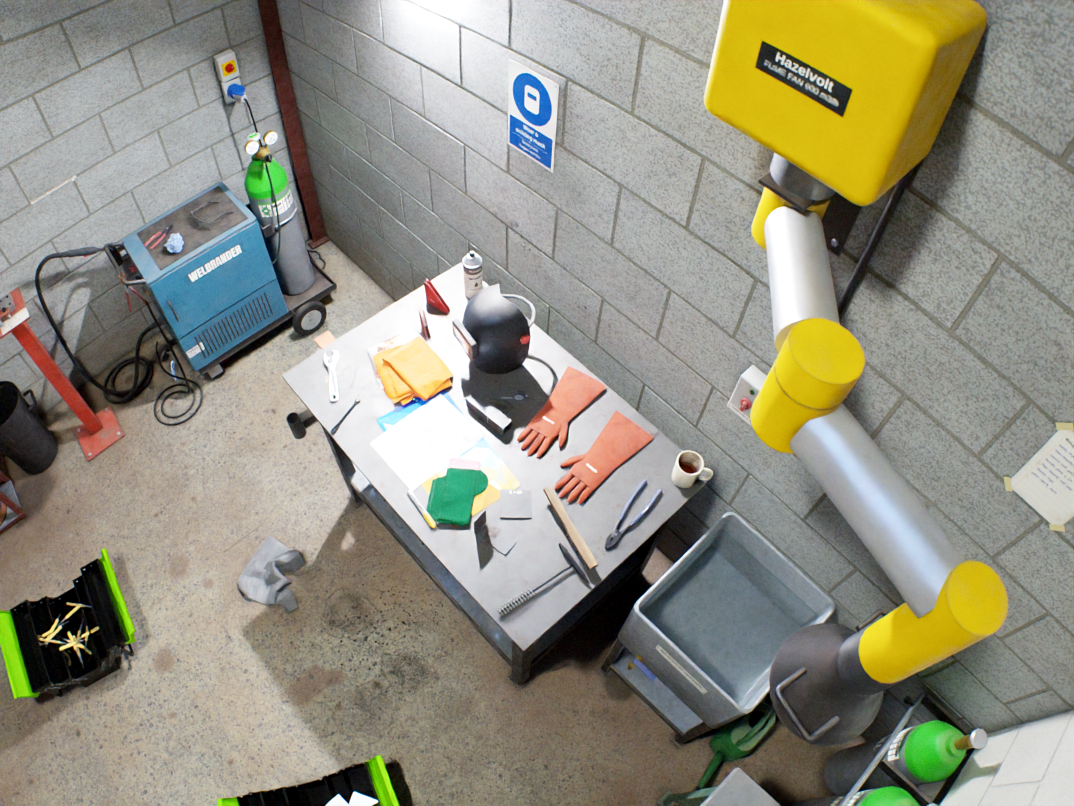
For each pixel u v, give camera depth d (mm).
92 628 2422
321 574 2753
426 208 2699
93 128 2415
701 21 1262
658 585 1941
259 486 2962
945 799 1671
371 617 2664
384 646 2600
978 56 875
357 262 3696
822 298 1024
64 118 2281
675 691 2040
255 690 2457
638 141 1623
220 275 2836
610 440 2102
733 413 1969
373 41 2240
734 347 1802
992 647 1578
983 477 1352
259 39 2736
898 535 892
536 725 2455
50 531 2749
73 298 2868
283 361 3353
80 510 2825
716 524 2051
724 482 2208
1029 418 1174
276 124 3144
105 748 2240
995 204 1007
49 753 2193
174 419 3134
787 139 973
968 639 803
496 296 2061
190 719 2359
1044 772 1340
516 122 1933
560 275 2249
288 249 3170
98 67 2252
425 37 2002
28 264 2560
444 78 2070
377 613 2675
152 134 2663
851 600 2007
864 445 958
